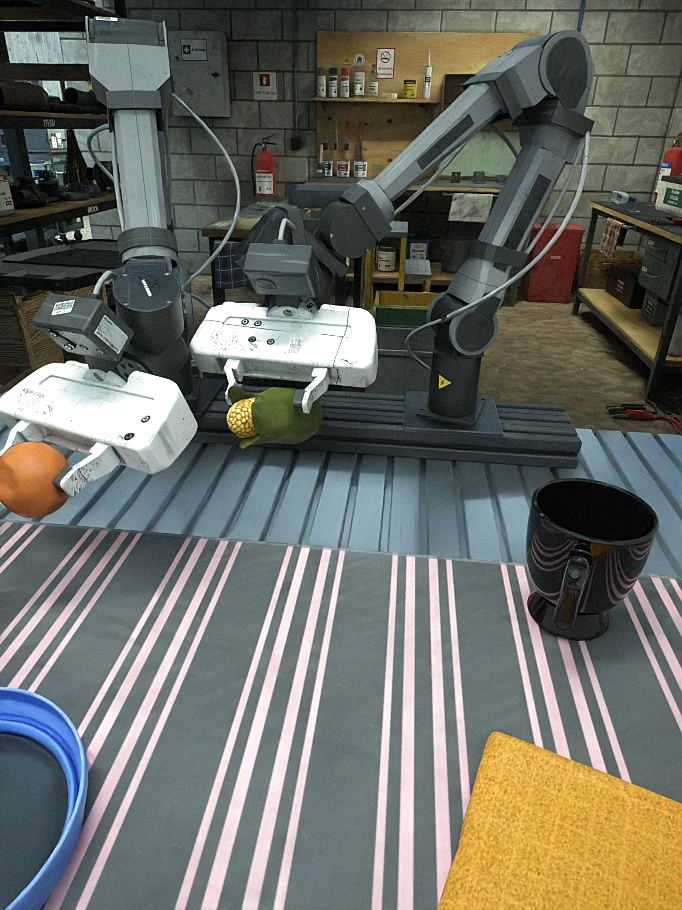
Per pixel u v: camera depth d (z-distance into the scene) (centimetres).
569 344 397.2
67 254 254.2
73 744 40.4
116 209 541.9
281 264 59.3
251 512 68.8
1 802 38.3
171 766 41.2
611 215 390.8
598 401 313.1
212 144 509.2
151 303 53.4
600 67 456.7
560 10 443.7
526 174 69.3
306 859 36.1
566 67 62.9
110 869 35.5
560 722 44.9
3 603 54.9
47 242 700.0
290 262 59.2
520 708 45.9
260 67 479.6
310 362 61.9
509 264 72.9
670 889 33.8
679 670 49.5
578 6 441.2
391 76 471.1
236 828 37.7
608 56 453.0
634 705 46.4
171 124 505.3
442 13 451.8
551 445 77.8
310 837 37.3
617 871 34.4
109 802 39.0
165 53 64.1
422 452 80.4
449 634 52.6
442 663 49.7
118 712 44.9
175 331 56.7
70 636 51.5
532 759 40.1
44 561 60.3
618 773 41.4
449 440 79.1
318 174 483.6
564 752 42.7
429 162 65.7
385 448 80.7
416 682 47.9
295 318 65.3
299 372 64.7
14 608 54.4
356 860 36.2
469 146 486.2
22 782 39.6
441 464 79.6
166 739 43.0
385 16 455.9
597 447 84.8
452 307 75.4
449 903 32.7
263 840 37.1
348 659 49.9
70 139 403.2
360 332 62.9
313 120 493.0
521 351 382.6
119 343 52.7
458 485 77.3
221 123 501.1
